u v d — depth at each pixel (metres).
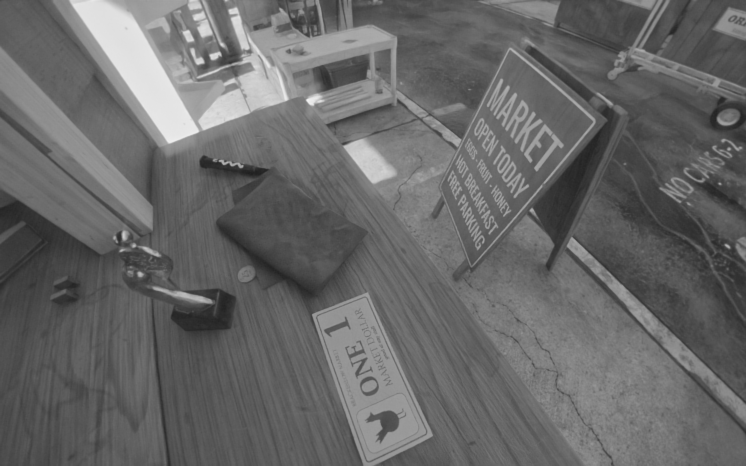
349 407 0.244
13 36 0.240
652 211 1.537
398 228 0.365
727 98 2.148
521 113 0.861
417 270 0.329
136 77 1.033
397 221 0.372
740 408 0.910
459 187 1.250
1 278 0.328
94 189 0.292
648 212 1.533
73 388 0.249
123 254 0.189
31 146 0.231
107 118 0.386
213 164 0.432
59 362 0.265
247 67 2.942
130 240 0.178
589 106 0.629
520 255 1.390
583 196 0.850
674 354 1.055
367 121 2.127
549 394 1.007
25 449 0.214
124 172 0.376
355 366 0.267
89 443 0.220
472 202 1.152
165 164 0.469
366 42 1.809
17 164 0.233
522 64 0.841
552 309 1.214
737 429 0.870
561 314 1.197
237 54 3.169
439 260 1.390
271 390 0.254
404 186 1.693
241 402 0.247
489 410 0.239
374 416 0.239
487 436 0.226
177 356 0.272
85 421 0.231
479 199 1.104
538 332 1.156
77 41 0.354
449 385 0.254
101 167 0.304
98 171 0.295
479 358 0.267
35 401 0.240
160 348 0.277
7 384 0.248
